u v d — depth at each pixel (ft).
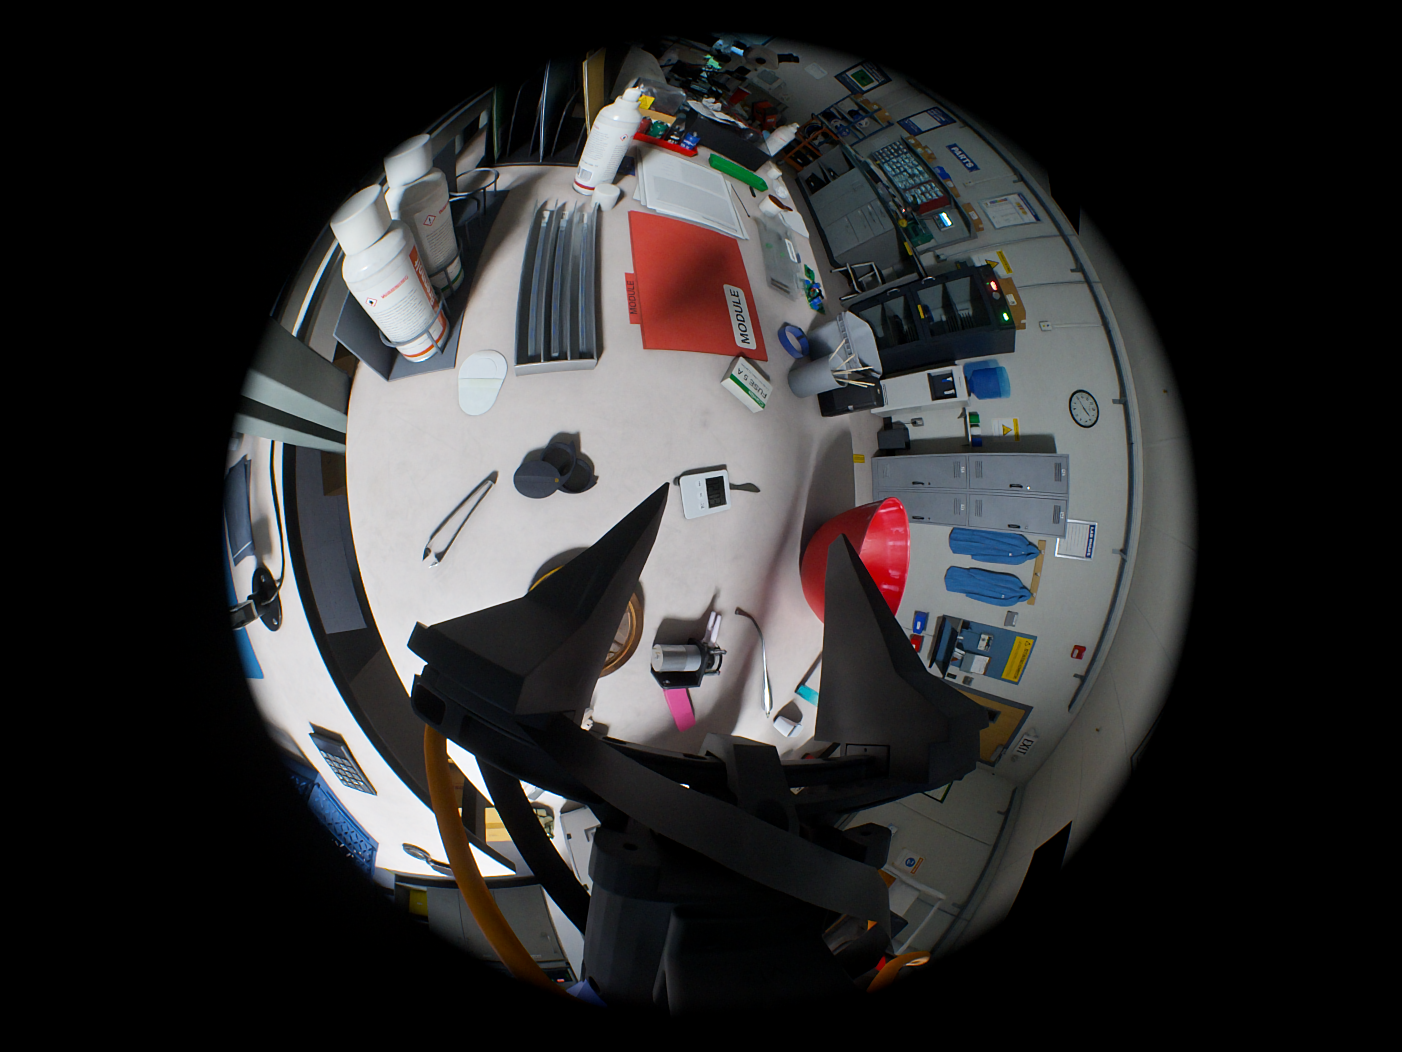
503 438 0.751
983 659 5.445
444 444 0.628
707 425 1.195
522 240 0.586
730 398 1.250
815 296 1.523
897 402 6.418
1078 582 2.817
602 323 0.878
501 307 0.640
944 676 6.076
